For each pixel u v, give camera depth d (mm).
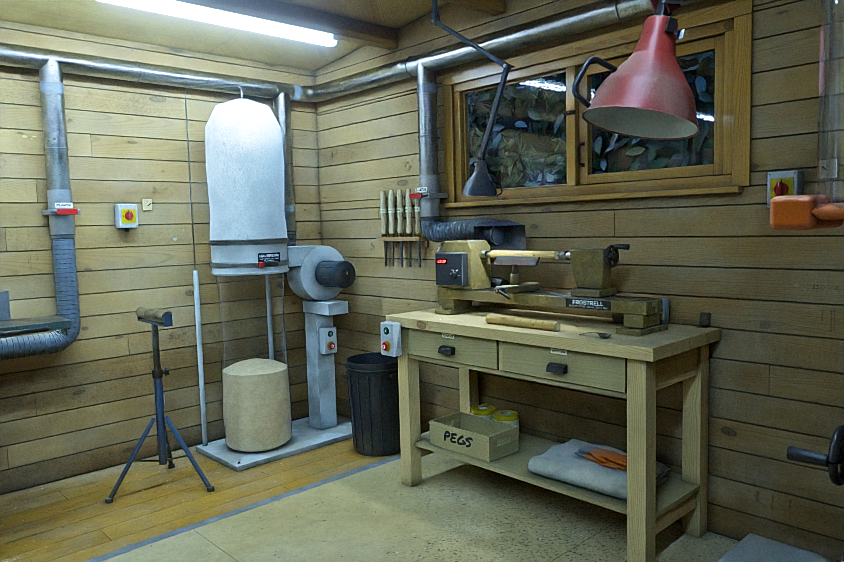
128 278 3508
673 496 2426
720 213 2465
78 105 3305
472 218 3359
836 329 2220
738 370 2463
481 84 3252
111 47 3398
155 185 3582
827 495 2279
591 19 2648
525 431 3220
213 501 3010
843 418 2226
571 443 2818
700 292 2543
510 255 2870
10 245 3132
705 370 2509
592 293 2538
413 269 3709
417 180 3628
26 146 3159
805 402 2308
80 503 3028
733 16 2364
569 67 2886
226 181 3393
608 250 2505
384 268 3890
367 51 3846
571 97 2891
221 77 3676
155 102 3562
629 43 2676
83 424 3388
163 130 3598
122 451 3527
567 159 2931
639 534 2263
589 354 2344
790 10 2243
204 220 3780
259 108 3450
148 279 3579
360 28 3480
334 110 4117
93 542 2642
